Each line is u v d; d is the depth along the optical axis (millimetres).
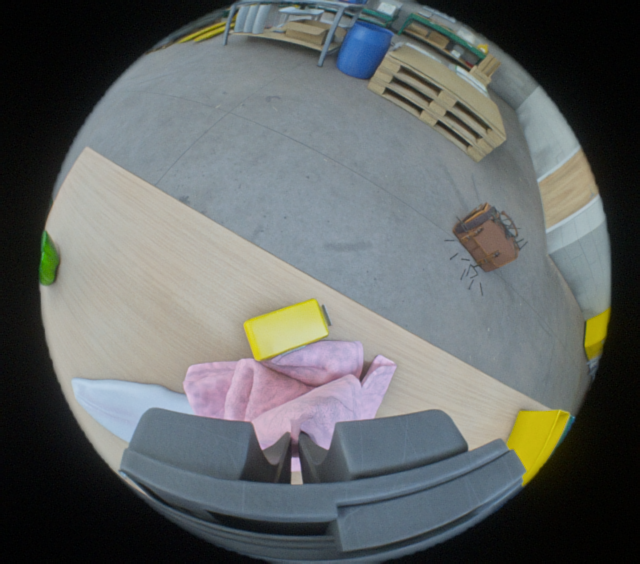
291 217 1268
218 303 278
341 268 1262
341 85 1707
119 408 194
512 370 1400
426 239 1451
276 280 302
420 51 1636
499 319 1465
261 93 1477
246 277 294
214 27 1705
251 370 235
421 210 1504
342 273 1257
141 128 1180
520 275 1654
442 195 1601
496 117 1562
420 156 1659
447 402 315
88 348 209
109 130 1103
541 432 246
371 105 1706
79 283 224
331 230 1304
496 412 332
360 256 1306
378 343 313
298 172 1352
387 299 1281
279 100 1490
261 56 1642
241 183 1250
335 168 1422
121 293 246
